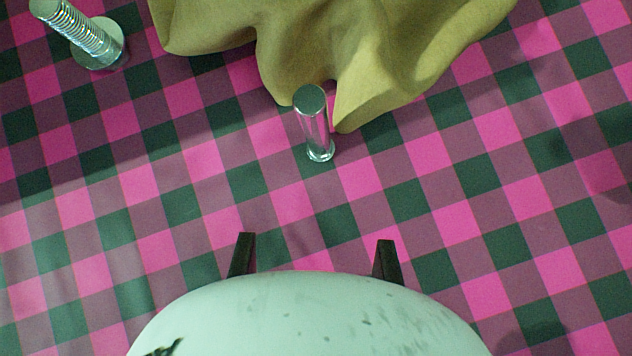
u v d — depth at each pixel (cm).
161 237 22.2
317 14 17.0
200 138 22.7
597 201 20.6
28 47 24.3
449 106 21.8
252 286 6.9
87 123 23.4
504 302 20.3
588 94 21.3
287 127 22.4
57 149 23.3
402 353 5.8
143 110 23.2
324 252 21.4
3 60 24.4
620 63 21.4
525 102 21.5
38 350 21.9
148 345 6.6
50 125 23.6
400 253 21.0
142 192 22.6
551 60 21.7
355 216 21.5
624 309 19.8
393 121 22.0
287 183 22.0
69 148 23.3
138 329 21.6
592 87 21.4
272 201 21.9
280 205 21.9
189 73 23.3
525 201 20.9
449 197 21.2
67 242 22.5
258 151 22.4
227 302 6.6
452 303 20.5
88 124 23.4
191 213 22.2
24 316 22.2
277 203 21.9
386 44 17.4
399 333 6.1
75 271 22.3
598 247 20.3
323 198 21.7
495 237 20.8
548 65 21.7
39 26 24.5
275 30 15.9
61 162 23.2
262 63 18.0
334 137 22.1
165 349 6.2
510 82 21.7
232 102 22.8
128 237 22.3
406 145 21.7
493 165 21.2
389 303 6.7
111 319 21.8
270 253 21.6
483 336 20.2
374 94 18.1
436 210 21.2
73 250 22.5
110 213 22.6
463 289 20.6
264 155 22.3
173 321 6.7
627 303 19.9
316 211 21.7
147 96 23.3
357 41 17.1
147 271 22.0
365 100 18.5
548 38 21.9
